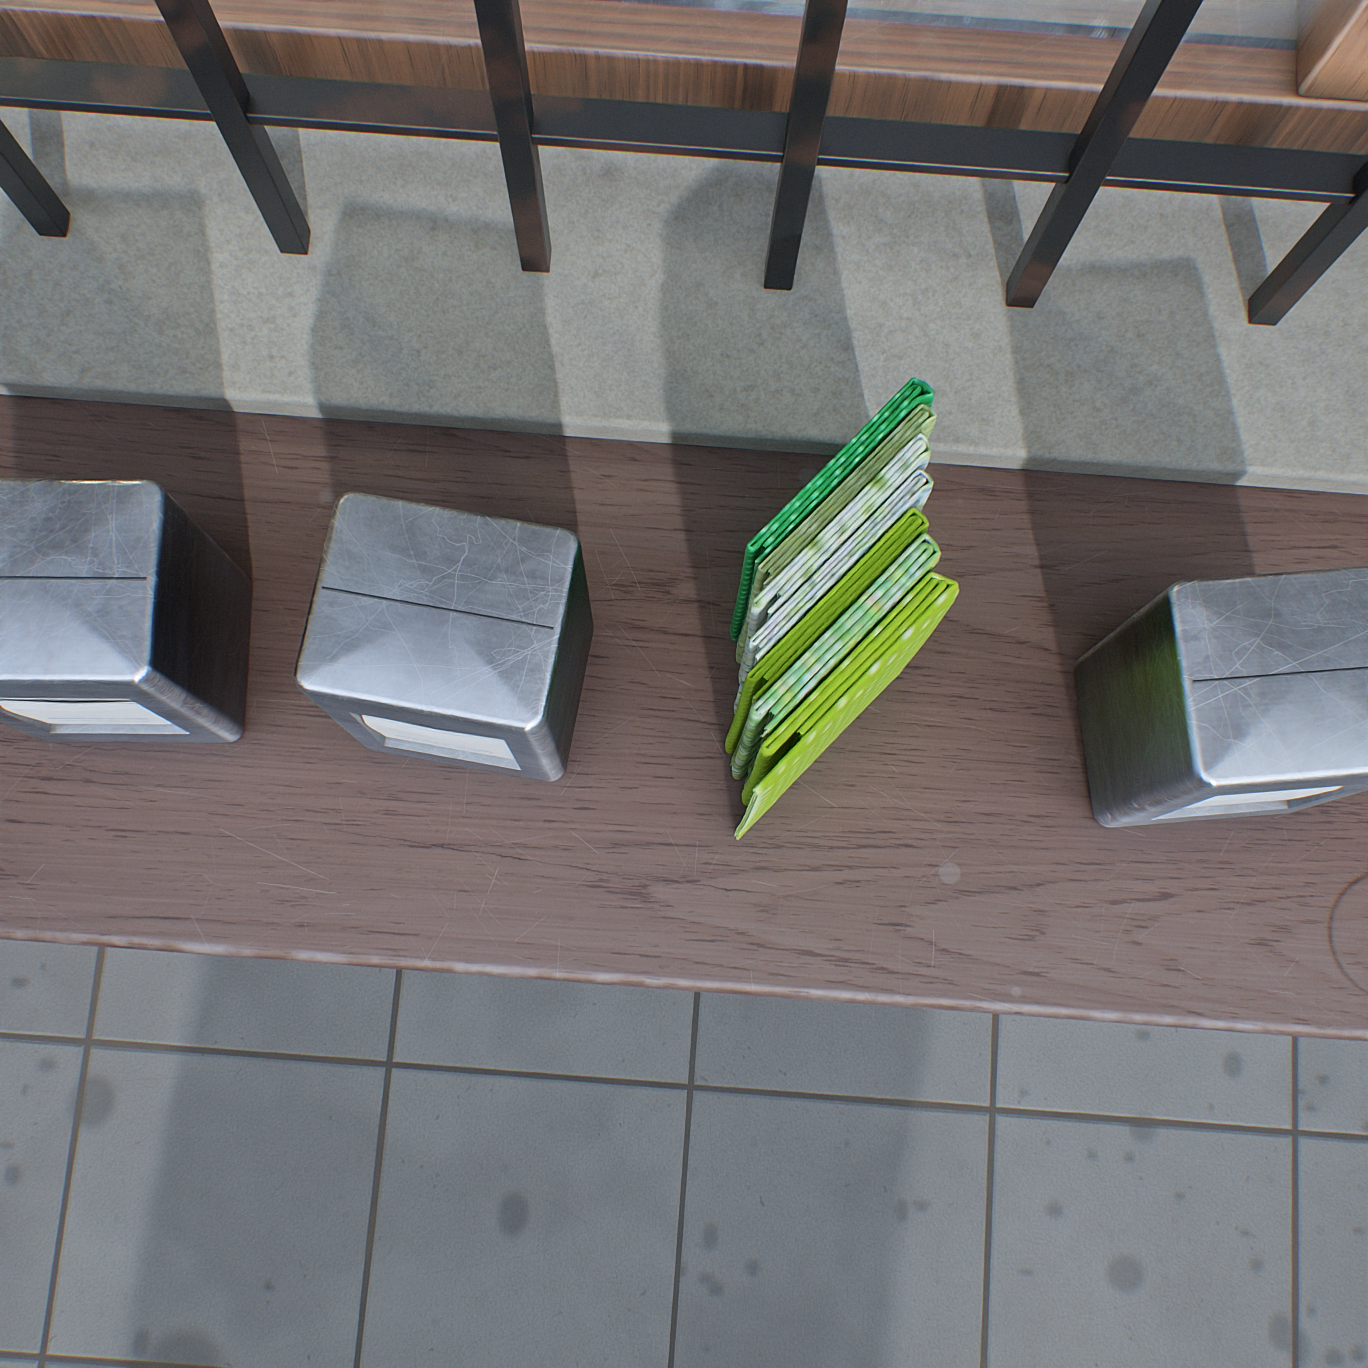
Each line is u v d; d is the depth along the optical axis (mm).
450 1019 1606
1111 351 791
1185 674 625
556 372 786
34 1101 1586
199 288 792
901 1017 1611
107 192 802
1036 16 754
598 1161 1580
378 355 786
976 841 761
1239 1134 1592
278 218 760
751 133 676
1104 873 759
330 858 756
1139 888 757
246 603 765
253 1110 1586
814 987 747
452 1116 1587
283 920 750
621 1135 1585
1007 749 770
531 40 748
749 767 748
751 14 752
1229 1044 1609
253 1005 1607
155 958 1615
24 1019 1601
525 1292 1555
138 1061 1595
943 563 788
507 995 1611
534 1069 1597
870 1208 1574
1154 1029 1611
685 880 756
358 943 748
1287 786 632
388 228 800
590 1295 1555
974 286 797
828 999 749
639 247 799
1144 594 786
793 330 791
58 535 631
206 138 809
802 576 614
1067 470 796
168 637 643
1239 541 792
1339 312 796
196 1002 1607
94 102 676
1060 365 789
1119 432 783
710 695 774
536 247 769
